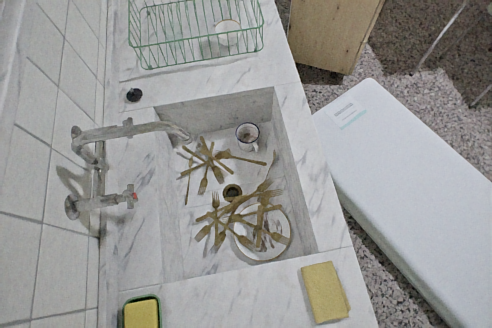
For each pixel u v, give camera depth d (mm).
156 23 1023
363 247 1539
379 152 1601
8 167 447
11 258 423
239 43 993
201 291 677
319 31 1655
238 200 952
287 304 661
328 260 697
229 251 923
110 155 777
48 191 530
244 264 905
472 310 1276
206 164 1049
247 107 1000
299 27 1677
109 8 1000
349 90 1793
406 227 1430
